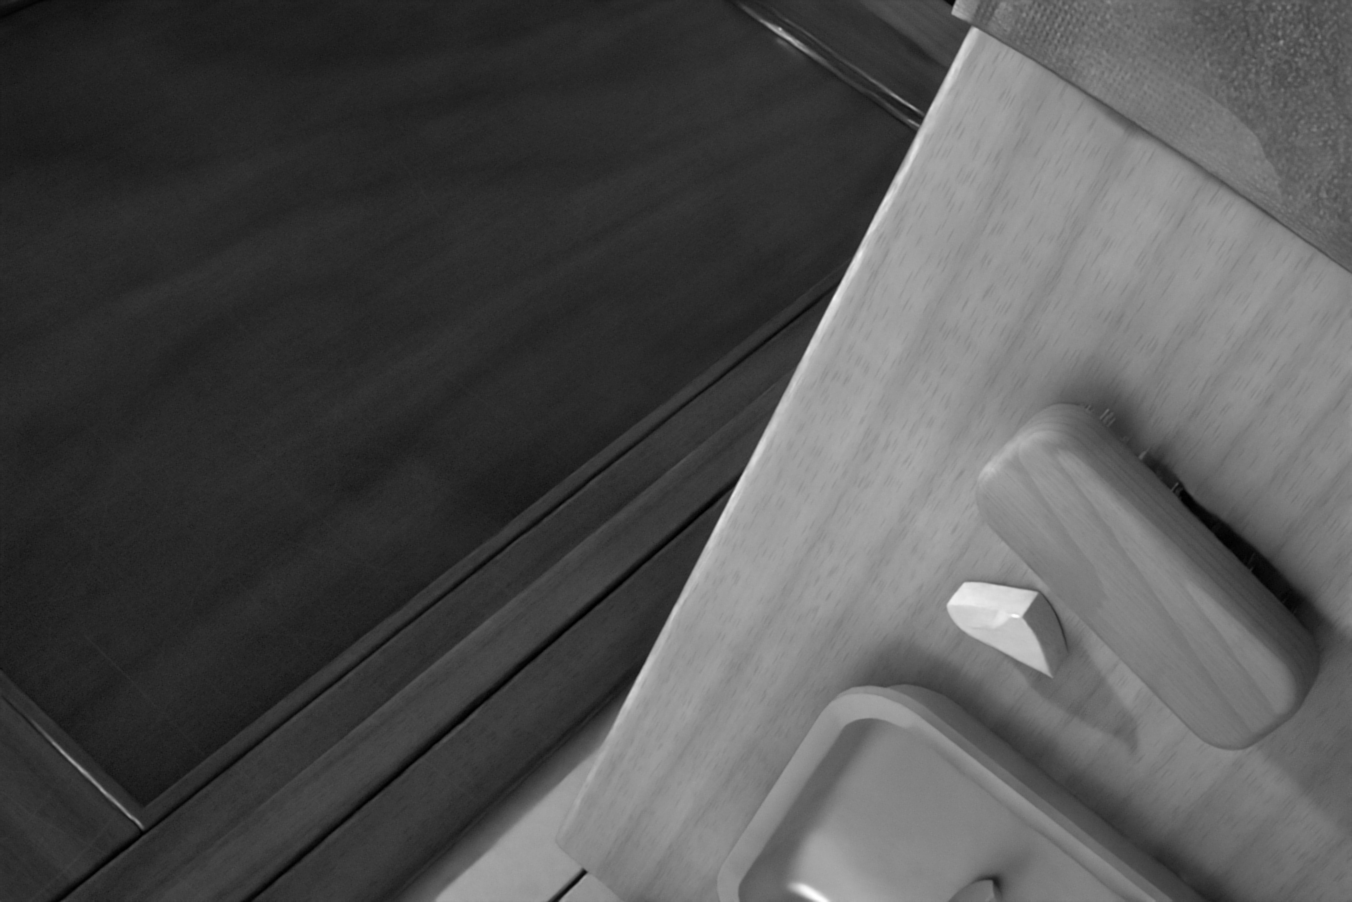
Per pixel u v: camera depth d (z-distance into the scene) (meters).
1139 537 0.470
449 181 1.167
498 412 1.051
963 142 0.489
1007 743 0.568
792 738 0.621
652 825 0.681
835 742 0.575
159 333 1.007
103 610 0.880
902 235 0.512
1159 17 0.431
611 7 1.352
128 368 0.984
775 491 0.578
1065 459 0.472
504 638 0.820
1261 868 0.538
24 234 1.023
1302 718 0.508
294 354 1.030
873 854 0.620
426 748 0.772
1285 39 0.422
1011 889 0.593
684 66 1.331
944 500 0.544
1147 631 0.480
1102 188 0.473
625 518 0.890
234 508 0.947
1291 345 0.462
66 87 1.113
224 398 0.992
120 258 1.034
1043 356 0.504
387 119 1.188
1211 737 0.484
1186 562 0.468
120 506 0.923
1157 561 0.469
